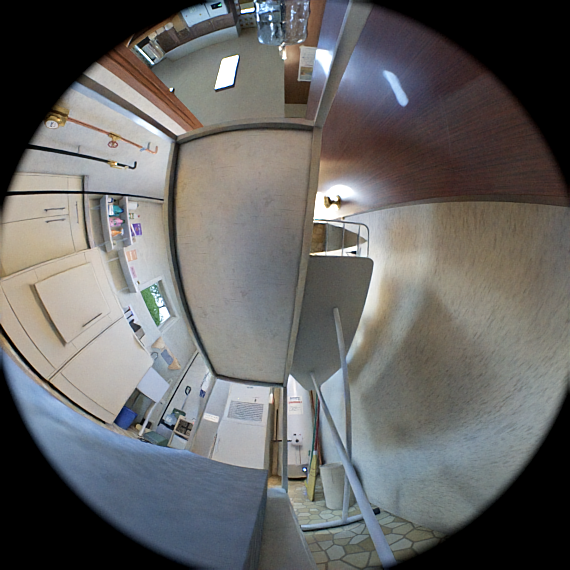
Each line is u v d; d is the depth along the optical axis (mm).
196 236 310
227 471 109
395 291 365
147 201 1114
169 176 204
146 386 749
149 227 1317
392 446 176
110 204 538
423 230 224
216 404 1059
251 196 276
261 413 1027
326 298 500
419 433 122
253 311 417
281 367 557
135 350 703
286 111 867
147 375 821
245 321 435
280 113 955
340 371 807
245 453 589
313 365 694
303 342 602
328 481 210
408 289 305
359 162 221
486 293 76
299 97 607
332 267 448
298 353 638
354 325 567
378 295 465
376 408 348
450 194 64
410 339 280
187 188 246
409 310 298
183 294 385
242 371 582
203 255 335
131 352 649
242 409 1048
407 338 293
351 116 147
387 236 381
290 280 373
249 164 237
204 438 650
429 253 218
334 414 772
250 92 666
